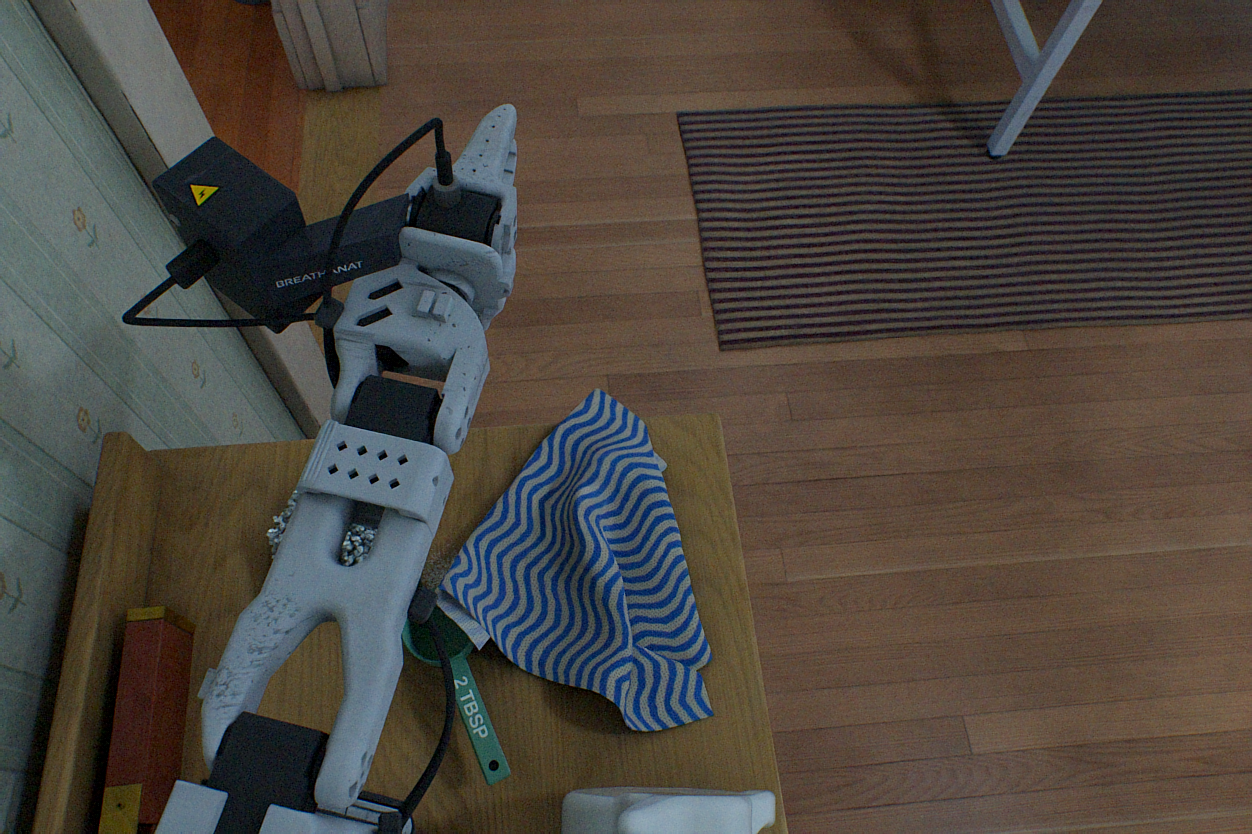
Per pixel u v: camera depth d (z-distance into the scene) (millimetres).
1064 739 1330
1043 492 1507
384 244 359
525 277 1663
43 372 545
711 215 1730
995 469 1522
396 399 349
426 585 585
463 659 538
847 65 1942
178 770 526
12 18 538
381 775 533
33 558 522
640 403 1554
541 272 1669
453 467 623
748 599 590
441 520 605
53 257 565
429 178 378
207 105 1826
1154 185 1812
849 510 1480
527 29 1956
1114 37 2012
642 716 550
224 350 864
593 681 534
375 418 346
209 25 1929
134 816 474
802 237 1720
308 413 1079
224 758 294
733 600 588
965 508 1488
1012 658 1380
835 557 1443
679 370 1586
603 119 1845
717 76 1912
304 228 349
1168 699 1361
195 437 778
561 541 588
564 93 1874
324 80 1820
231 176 334
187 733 540
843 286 1670
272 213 329
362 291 368
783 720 1328
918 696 1350
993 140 1799
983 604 1417
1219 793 1305
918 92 1913
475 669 563
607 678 533
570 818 462
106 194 641
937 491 1500
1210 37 2021
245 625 314
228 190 331
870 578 1429
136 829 472
